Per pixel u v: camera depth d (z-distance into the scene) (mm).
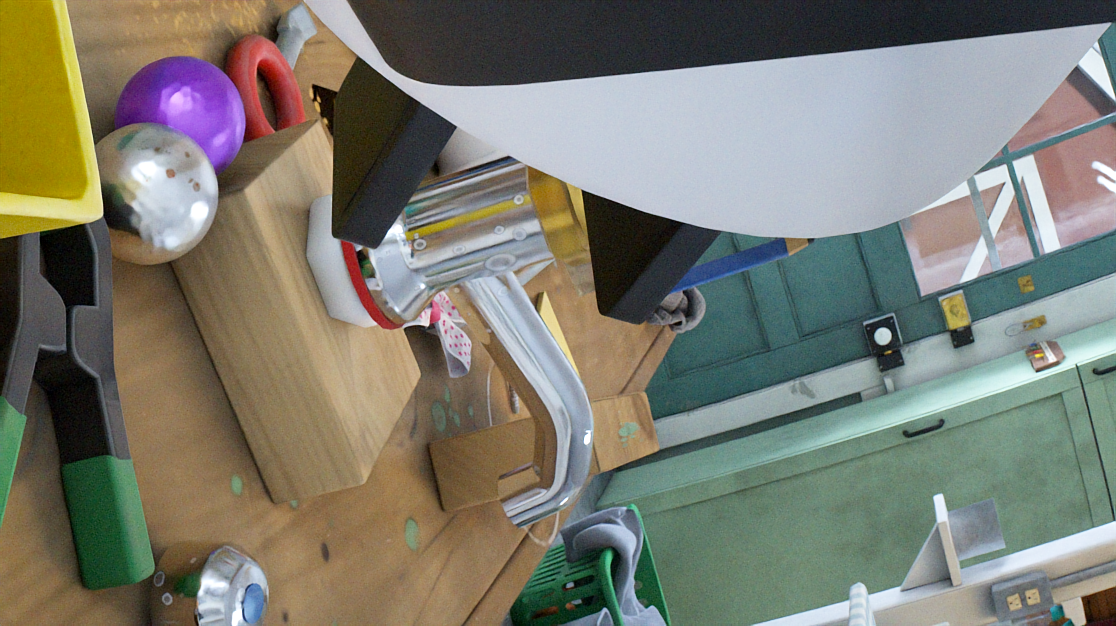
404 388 531
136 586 400
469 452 620
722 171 101
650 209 107
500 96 103
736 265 1019
